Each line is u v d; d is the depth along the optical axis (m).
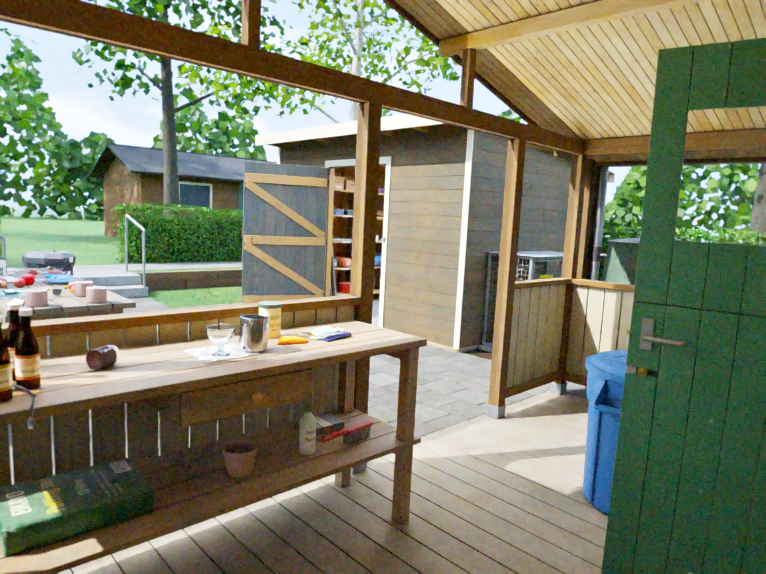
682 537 1.821
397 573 2.114
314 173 7.104
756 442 1.673
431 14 3.091
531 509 2.643
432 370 5.017
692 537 1.802
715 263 1.706
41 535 1.515
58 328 1.846
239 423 2.433
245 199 6.827
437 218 5.881
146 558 2.118
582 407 4.181
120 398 1.514
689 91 1.712
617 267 4.325
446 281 5.851
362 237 2.761
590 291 4.265
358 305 2.812
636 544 1.914
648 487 1.876
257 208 6.897
